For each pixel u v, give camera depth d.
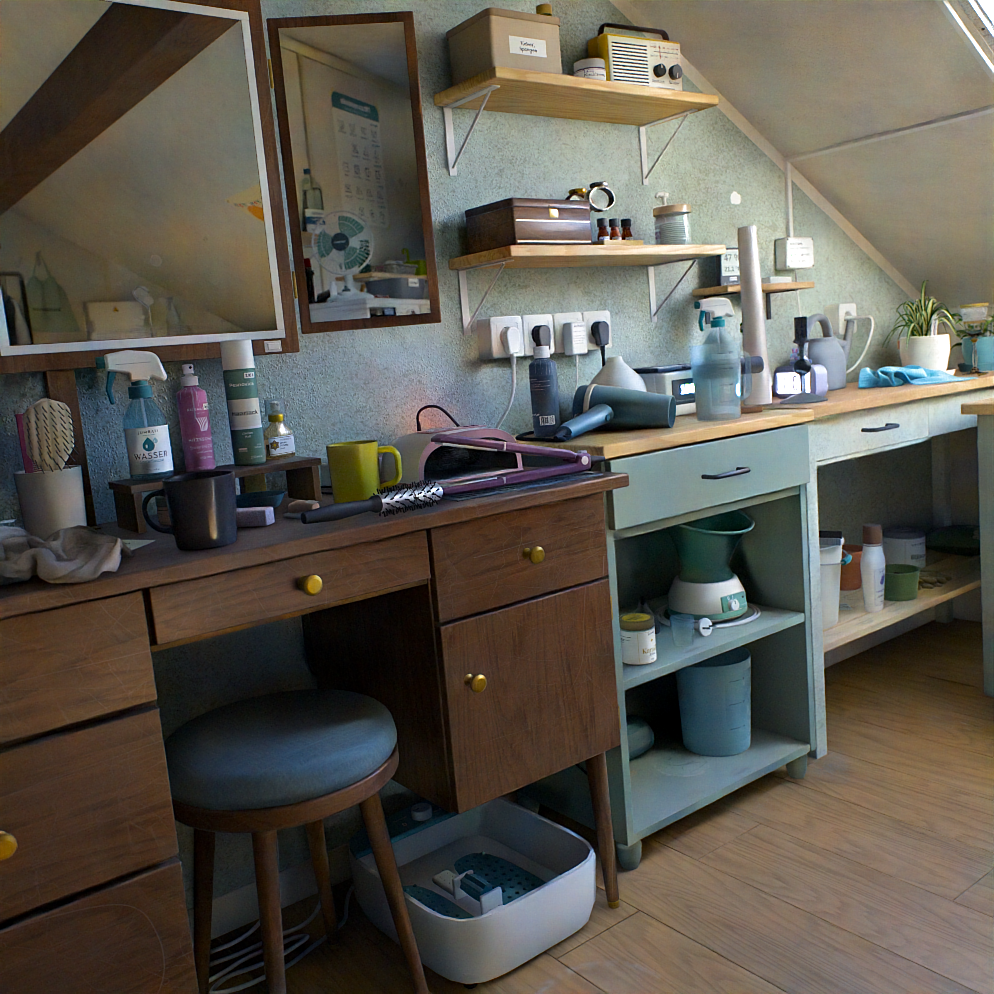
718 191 2.379
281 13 1.673
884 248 2.785
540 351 1.867
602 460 1.630
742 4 2.056
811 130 2.383
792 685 2.112
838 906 1.637
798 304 2.563
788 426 1.975
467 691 1.425
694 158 2.320
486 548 1.430
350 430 1.805
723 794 1.931
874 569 2.367
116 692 1.118
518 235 1.785
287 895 1.781
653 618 1.820
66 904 1.102
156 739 1.150
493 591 1.443
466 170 1.926
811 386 2.256
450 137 1.893
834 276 2.691
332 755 1.288
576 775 1.859
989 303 2.886
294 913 1.757
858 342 2.781
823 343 2.491
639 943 1.583
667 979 1.488
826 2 1.976
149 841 1.152
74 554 1.126
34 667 1.063
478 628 1.430
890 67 2.092
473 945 1.478
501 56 1.753
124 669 1.122
